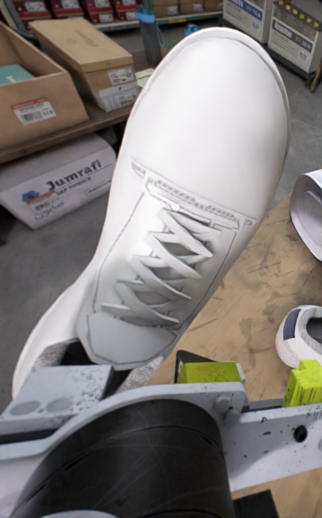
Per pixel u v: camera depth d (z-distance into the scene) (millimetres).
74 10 1831
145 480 62
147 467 65
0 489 70
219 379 104
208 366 110
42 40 1020
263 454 108
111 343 133
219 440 91
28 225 1161
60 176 1126
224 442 100
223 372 108
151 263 139
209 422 91
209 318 404
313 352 334
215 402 95
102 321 134
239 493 309
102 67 1018
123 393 86
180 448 73
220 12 2709
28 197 1069
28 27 1702
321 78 2764
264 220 535
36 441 77
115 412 80
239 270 460
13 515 62
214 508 64
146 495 59
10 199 1021
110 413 80
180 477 66
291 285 473
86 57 987
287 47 2480
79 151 1170
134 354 138
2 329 960
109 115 1131
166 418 81
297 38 2378
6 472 71
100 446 70
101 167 1262
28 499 63
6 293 1021
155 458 68
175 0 2312
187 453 73
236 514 73
